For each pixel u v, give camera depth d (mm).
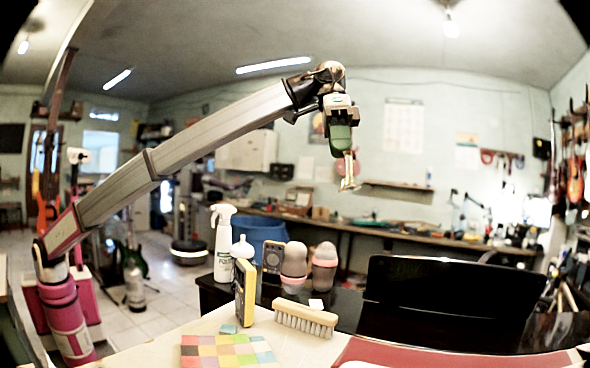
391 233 2491
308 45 2668
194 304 2198
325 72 513
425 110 2784
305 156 3539
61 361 650
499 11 1116
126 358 306
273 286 766
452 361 368
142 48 2484
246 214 3322
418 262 592
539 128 2052
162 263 3056
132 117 4988
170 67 3279
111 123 4504
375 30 2123
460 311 574
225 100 4151
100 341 978
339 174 3335
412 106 2852
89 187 2298
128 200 599
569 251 958
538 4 691
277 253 754
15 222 2433
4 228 2142
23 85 2073
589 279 741
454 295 570
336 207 3373
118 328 1490
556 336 324
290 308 518
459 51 2060
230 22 2156
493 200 2455
